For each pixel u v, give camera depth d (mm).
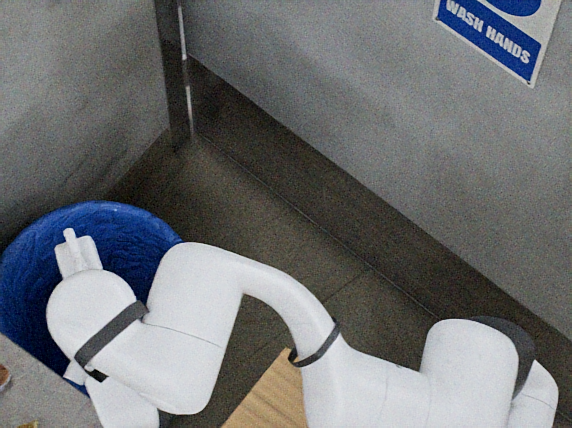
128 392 1308
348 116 2477
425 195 2490
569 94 1956
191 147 3035
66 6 2281
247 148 2902
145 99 2751
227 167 3014
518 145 2148
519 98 2051
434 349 1267
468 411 1230
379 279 2901
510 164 2206
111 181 2841
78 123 2562
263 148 2843
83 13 2342
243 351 2830
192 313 1174
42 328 2665
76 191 2726
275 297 1215
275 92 2616
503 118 2122
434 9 2034
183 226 2952
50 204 2660
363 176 2612
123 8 2452
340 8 2225
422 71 2188
